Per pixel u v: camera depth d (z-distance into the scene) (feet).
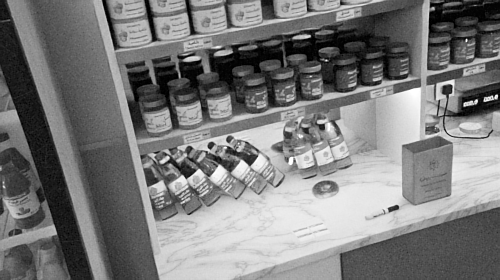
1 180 4.026
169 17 4.800
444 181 5.836
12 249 4.882
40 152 3.683
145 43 4.833
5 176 4.001
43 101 3.798
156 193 6.009
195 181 6.147
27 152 5.508
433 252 5.949
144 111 5.120
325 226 5.654
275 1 5.199
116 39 4.833
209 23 4.938
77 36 5.486
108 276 5.737
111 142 5.981
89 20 5.467
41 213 4.274
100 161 6.038
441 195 5.895
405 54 5.792
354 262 5.635
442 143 5.871
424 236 5.821
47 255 4.522
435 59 5.926
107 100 5.813
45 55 4.855
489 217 6.020
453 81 7.149
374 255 5.690
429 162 5.669
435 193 5.859
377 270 5.781
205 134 5.227
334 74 5.687
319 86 5.550
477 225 6.008
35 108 3.569
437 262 6.024
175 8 4.791
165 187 6.067
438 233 5.869
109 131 5.945
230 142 6.386
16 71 3.453
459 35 5.945
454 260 6.095
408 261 5.879
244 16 5.027
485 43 6.072
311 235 5.535
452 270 6.142
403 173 5.873
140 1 4.719
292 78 5.520
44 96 3.936
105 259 5.842
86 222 4.687
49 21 5.359
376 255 5.699
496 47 6.088
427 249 5.904
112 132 5.960
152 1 4.781
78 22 5.442
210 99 5.251
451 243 5.985
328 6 5.261
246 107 5.457
